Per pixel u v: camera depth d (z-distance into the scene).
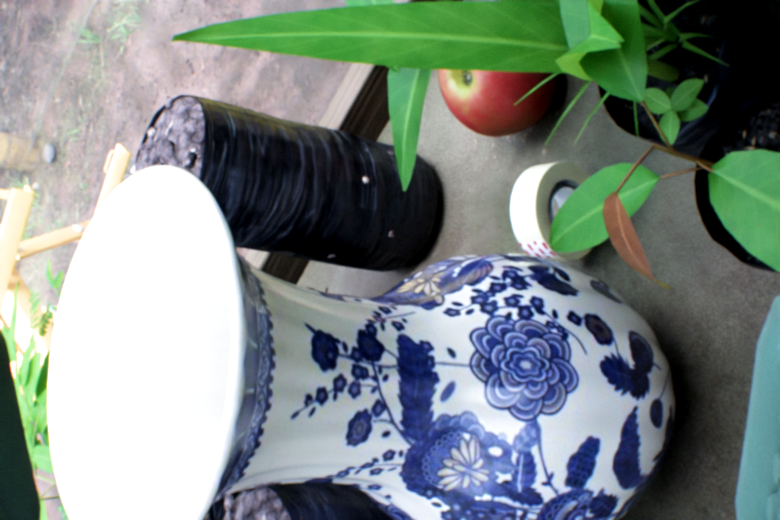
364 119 0.869
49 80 3.504
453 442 0.533
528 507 0.548
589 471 0.552
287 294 0.502
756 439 0.098
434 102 0.845
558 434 0.538
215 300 0.541
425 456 0.534
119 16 3.182
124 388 0.542
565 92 0.744
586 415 0.546
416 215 0.800
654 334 0.618
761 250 0.383
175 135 0.721
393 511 0.574
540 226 0.672
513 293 0.560
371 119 0.872
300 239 0.765
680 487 0.636
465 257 0.606
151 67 2.974
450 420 0.531
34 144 3.481
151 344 0.545
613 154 0.705
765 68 0.504
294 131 0.760
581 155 0.727
